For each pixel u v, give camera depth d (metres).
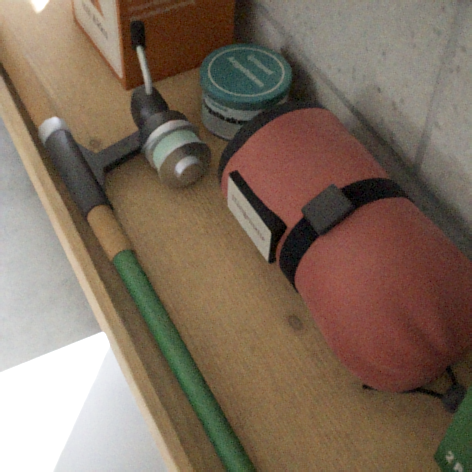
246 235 0.637
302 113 0.592
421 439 0.526
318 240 0.533
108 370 1.346
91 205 0.620
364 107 0.647
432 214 0.608
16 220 2.679
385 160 0.644
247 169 0.580
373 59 0.611
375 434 0.527
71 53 0.785
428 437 0.527
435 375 0.513
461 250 0.589
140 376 0.532
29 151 0.670
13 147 2.911
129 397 1.314
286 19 0.719
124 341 0.550
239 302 0.594
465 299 0.504
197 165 0.641
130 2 0.682
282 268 0.569
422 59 0.555
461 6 0.500
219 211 0.653
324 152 0.566
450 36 0.519
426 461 0.515
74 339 2.377
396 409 0.540
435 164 0.582
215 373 0.553
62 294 2.484
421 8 0.537
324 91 0.699
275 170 0.567
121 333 0.554
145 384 0.528
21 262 2.562
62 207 0.630
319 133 0.580
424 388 0.551
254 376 0.552
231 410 0.535
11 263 2.557
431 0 0.524
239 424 0.528
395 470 0.511
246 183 0.578
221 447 0.499
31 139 0.681
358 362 0.512
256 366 0.558
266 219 0.556
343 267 0.516
